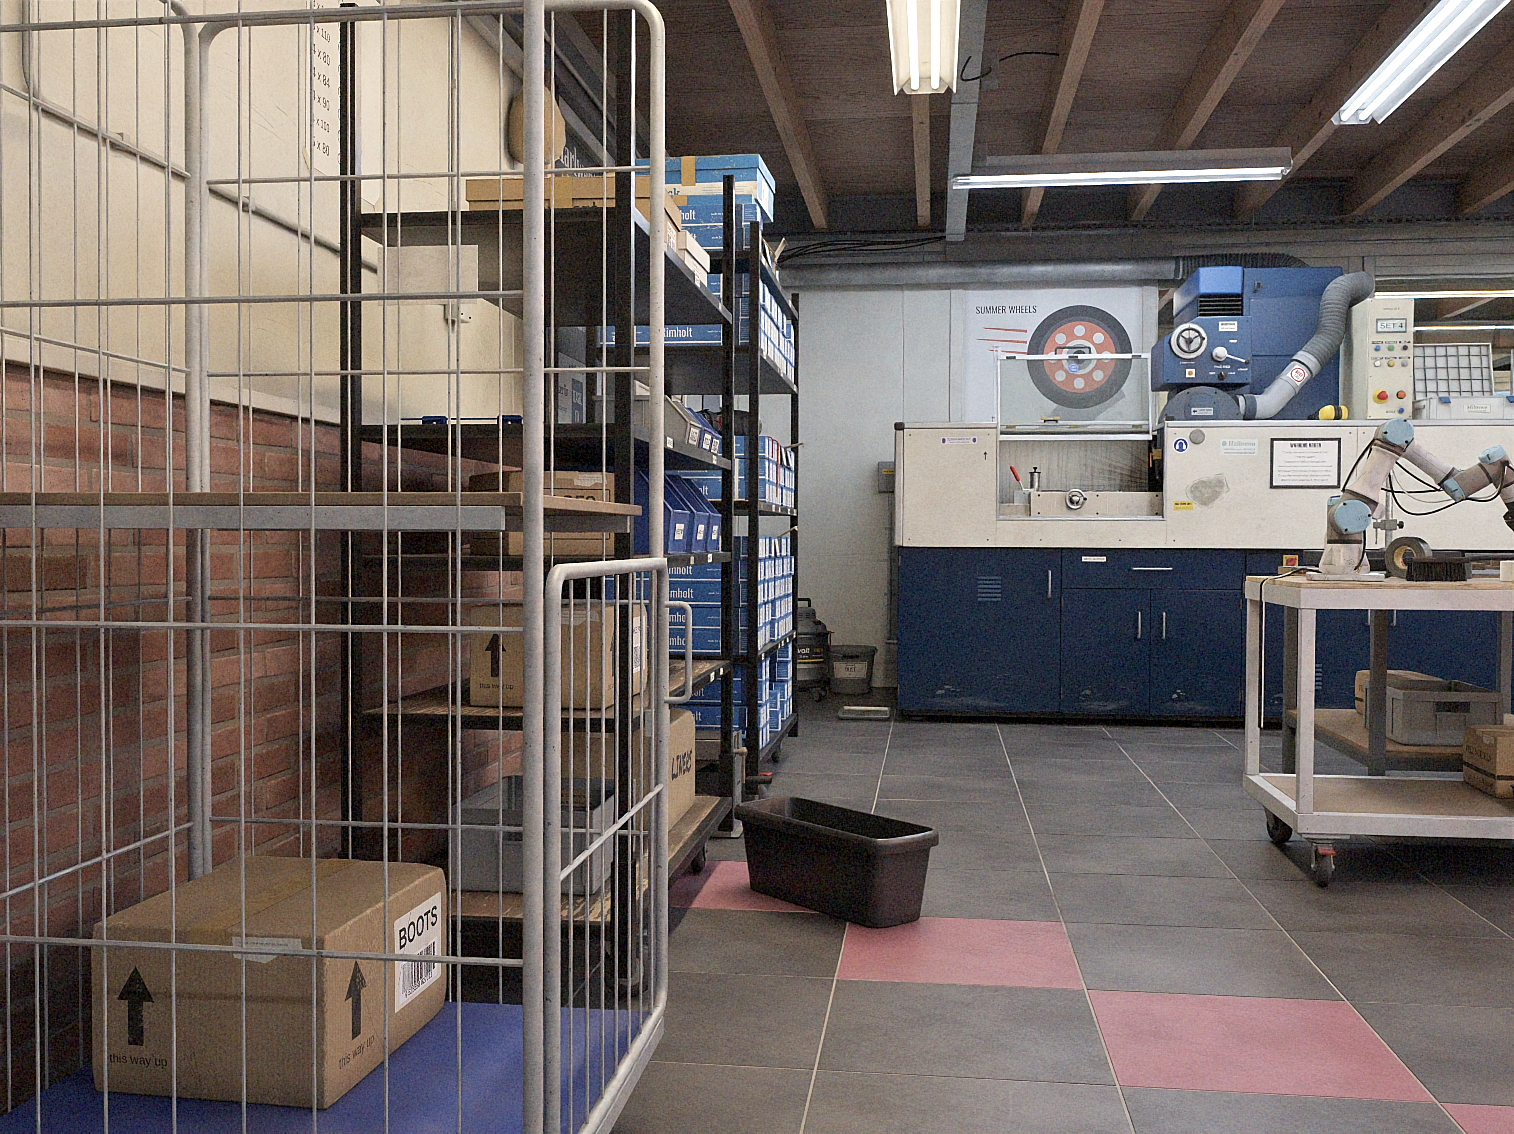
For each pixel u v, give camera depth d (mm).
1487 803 3792
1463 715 4372
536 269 1449
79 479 2059
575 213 2610
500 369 2138
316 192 3183
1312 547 6564
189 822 2175
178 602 2337
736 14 4900
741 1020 2618
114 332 2402
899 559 6843
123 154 2424
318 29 3181
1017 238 8366
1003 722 6895
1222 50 5428
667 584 2082
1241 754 5895
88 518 1543
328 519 1506
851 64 5984
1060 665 6766
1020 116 6709
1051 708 6772
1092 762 5669
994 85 5388
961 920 3311
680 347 4492
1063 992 2788
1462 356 6862
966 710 6849
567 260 2979
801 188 7338
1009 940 3148
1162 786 5124
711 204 4647
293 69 3063
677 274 3128
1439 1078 2346
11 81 2128
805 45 5756
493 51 4445
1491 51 5775
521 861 2823
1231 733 6537
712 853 4004
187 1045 1775
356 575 2650
